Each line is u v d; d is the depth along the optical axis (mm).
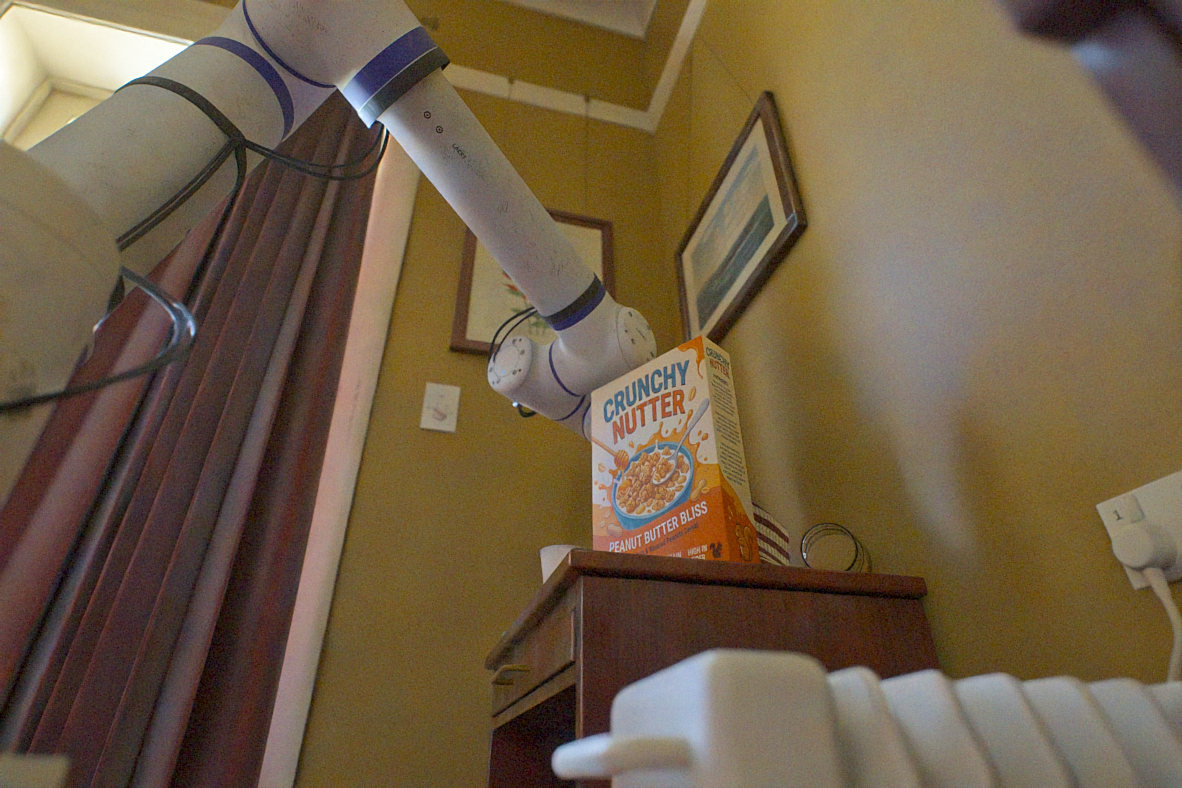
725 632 647
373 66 739
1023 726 299
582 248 1785
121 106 609
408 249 1635
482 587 1240
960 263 779
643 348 950
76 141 561
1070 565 597
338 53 735
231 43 730
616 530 813
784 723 264
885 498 847
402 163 1775
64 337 351
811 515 1002
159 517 1016
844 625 687
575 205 1892
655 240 1905
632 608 635
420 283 1588
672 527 751
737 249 1375
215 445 1079
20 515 993
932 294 817
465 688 1140
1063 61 680
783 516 1078
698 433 779
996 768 309
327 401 1257
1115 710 335
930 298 820
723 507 711
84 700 867
